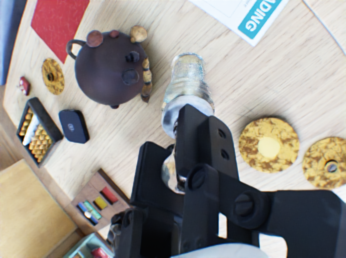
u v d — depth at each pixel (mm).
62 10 399
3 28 585
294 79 271
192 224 69
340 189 291
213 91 331
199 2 284
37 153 633
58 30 424
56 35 433
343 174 280
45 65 485
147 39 345
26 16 458
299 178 319
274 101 295
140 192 108
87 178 586
